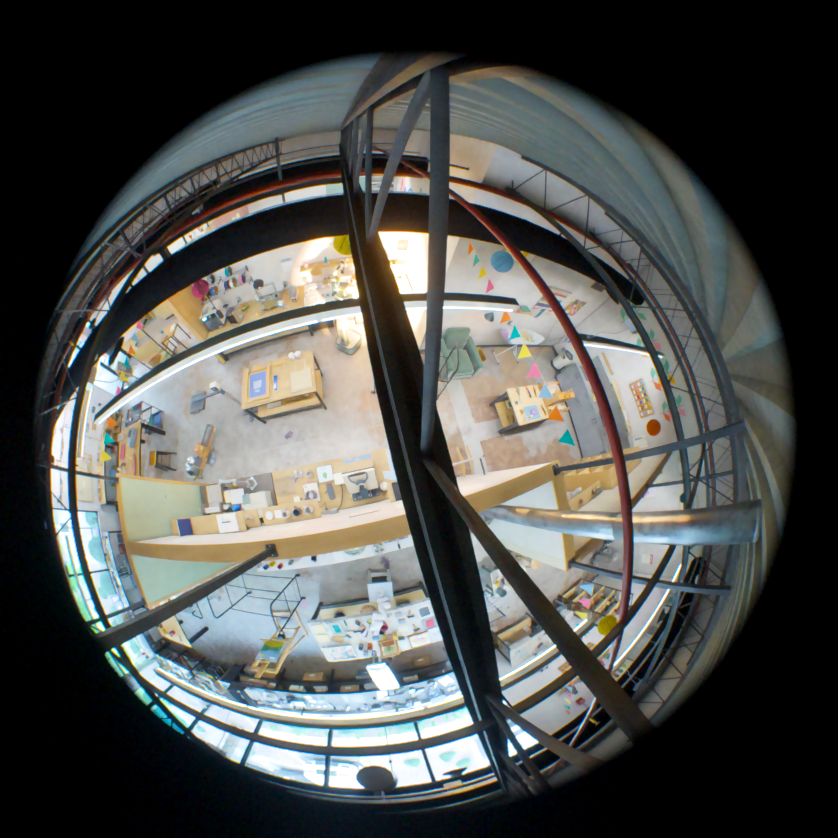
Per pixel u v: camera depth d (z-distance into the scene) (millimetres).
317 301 3297
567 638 73
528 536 1980
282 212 594
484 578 3536
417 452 324
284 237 719
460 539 304
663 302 1793
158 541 946
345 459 2879
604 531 611
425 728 1947
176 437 2953
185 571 1364
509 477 1723
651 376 2633
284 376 2933
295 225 678
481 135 449
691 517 251
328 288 3409
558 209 1289
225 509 2306
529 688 1593
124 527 645
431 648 2977
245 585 2661
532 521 1101
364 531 1248
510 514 1335
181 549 880
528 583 123
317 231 770
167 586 930
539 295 3069
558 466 1603
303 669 2318
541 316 3717
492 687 227
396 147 114
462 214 853
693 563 1126
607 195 298
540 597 109
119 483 734
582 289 2840
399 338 393
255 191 650
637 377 2996
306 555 1138
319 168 1272
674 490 2246
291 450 3499
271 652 1665
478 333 4135
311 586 2976
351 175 672
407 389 389
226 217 2129
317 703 1554
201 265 567
